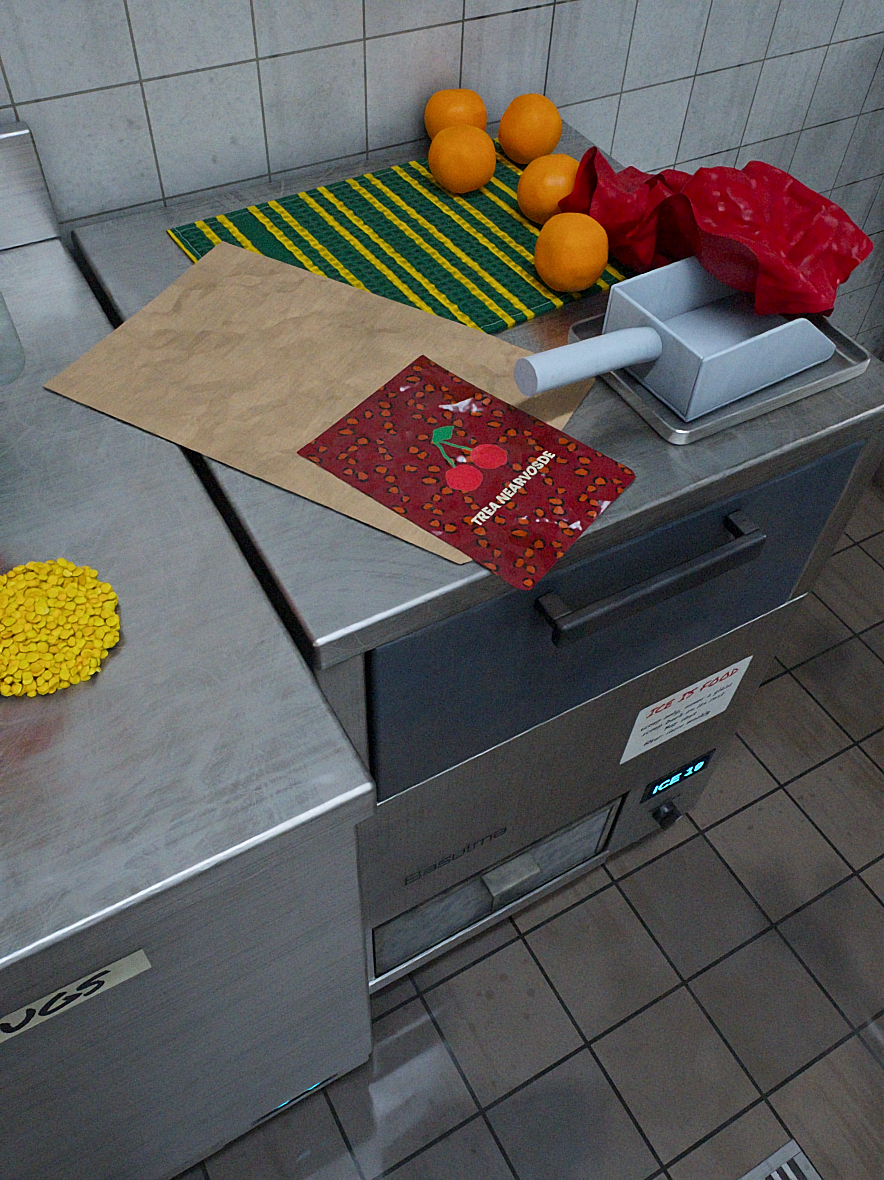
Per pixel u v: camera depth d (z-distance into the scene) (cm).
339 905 64.7
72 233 81.5
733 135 114.9
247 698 52.9
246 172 87.4
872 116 125.0
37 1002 52.3
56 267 78.0
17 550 58.9
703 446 67.4
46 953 44.6
